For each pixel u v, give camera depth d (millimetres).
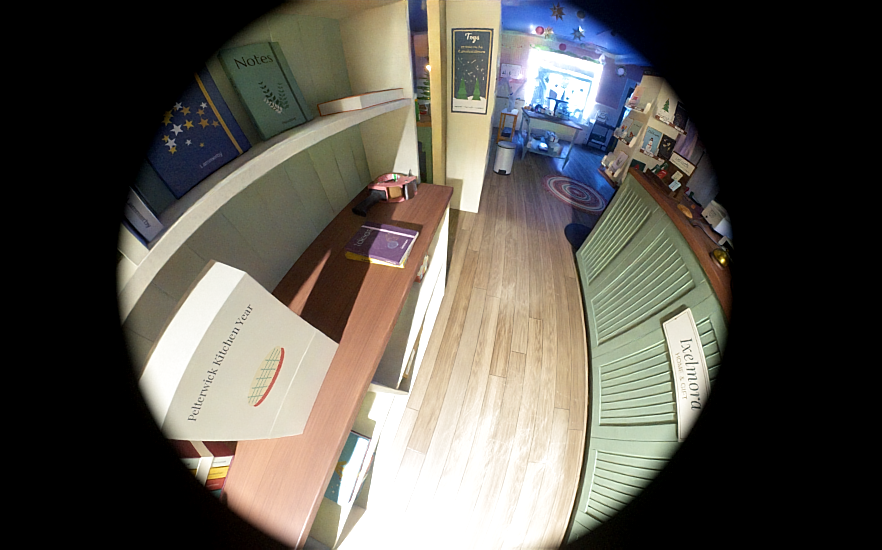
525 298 1290
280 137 237
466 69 942
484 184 2304
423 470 710
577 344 1047
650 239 621
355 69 377
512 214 1894
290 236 420
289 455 199
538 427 790
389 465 727
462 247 1620
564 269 1427
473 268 1478
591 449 588
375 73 382
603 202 2097
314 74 304
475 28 700
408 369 901
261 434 150
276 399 180
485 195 2132
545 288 1329
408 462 737
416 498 617
